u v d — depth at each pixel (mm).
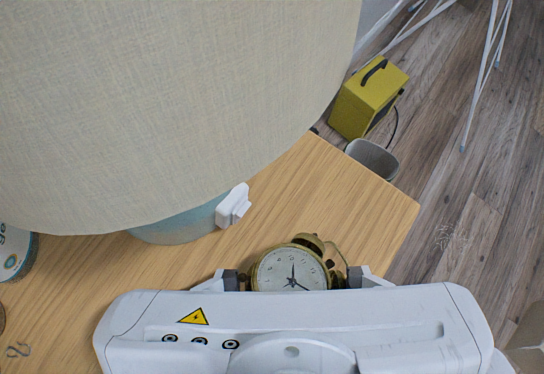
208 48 64
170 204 98
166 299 193
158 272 261
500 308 1142
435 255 1176
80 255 253
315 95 109
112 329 153
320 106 117
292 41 79
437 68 1502
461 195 1279
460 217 1245
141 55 56
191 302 192
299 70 90
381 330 173
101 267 253
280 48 78
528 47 1738
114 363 136
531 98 1567
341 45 106
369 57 1451
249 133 93
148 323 171
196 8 55
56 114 57
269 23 69
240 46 68
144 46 55
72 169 70
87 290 244
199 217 226
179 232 232
